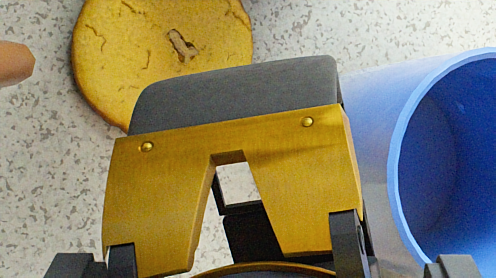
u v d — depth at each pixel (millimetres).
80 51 359
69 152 366
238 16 385
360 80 377
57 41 364
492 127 403
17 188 357
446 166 429
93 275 151
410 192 421
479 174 416
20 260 358
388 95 339
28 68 278
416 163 422
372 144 332
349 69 416
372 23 421
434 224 426
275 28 402
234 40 383
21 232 358
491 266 367
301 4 407
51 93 363
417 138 422
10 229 356
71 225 366
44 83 362
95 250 369
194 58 376
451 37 438
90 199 369
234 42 383
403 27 428
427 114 425
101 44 361
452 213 422
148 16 368
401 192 419
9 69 269
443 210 428
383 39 423
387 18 424
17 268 357
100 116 371
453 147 430
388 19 424
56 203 363
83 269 150
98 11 361
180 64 373
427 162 424
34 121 360
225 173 392
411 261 328
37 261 360
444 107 424
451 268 158
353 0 417
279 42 402
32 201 360
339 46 414
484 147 412
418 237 422
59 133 364
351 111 358
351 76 393
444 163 428
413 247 323
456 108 417
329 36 412
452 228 413
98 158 370
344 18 415
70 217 366
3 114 355
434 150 426
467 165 424
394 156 320
